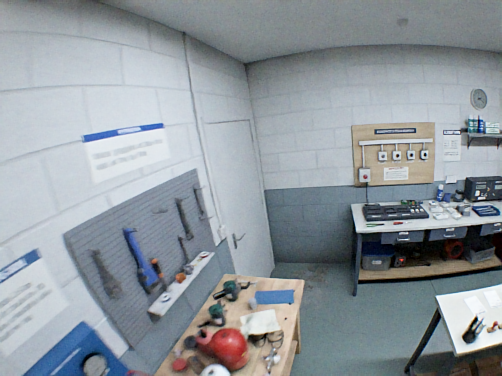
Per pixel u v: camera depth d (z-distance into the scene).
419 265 2.091
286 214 2.779
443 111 1.742
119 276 0.759
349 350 1.529
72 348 0.434
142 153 0.954
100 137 0.728
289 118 2.362
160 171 1.083
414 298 1.836
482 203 1.666
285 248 2.959
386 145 2.083
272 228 2.914
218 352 0.759
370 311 1.886
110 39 0.704
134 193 0.908
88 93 0.655
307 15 1.185
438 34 1.227
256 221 2.415
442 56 1.527
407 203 2.005
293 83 2.209
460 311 0.756
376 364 1.309
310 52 2.026
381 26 1.295
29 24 0.342
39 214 0.489
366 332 1.659
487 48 1.172
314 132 2.328
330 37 1.624
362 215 2.117
